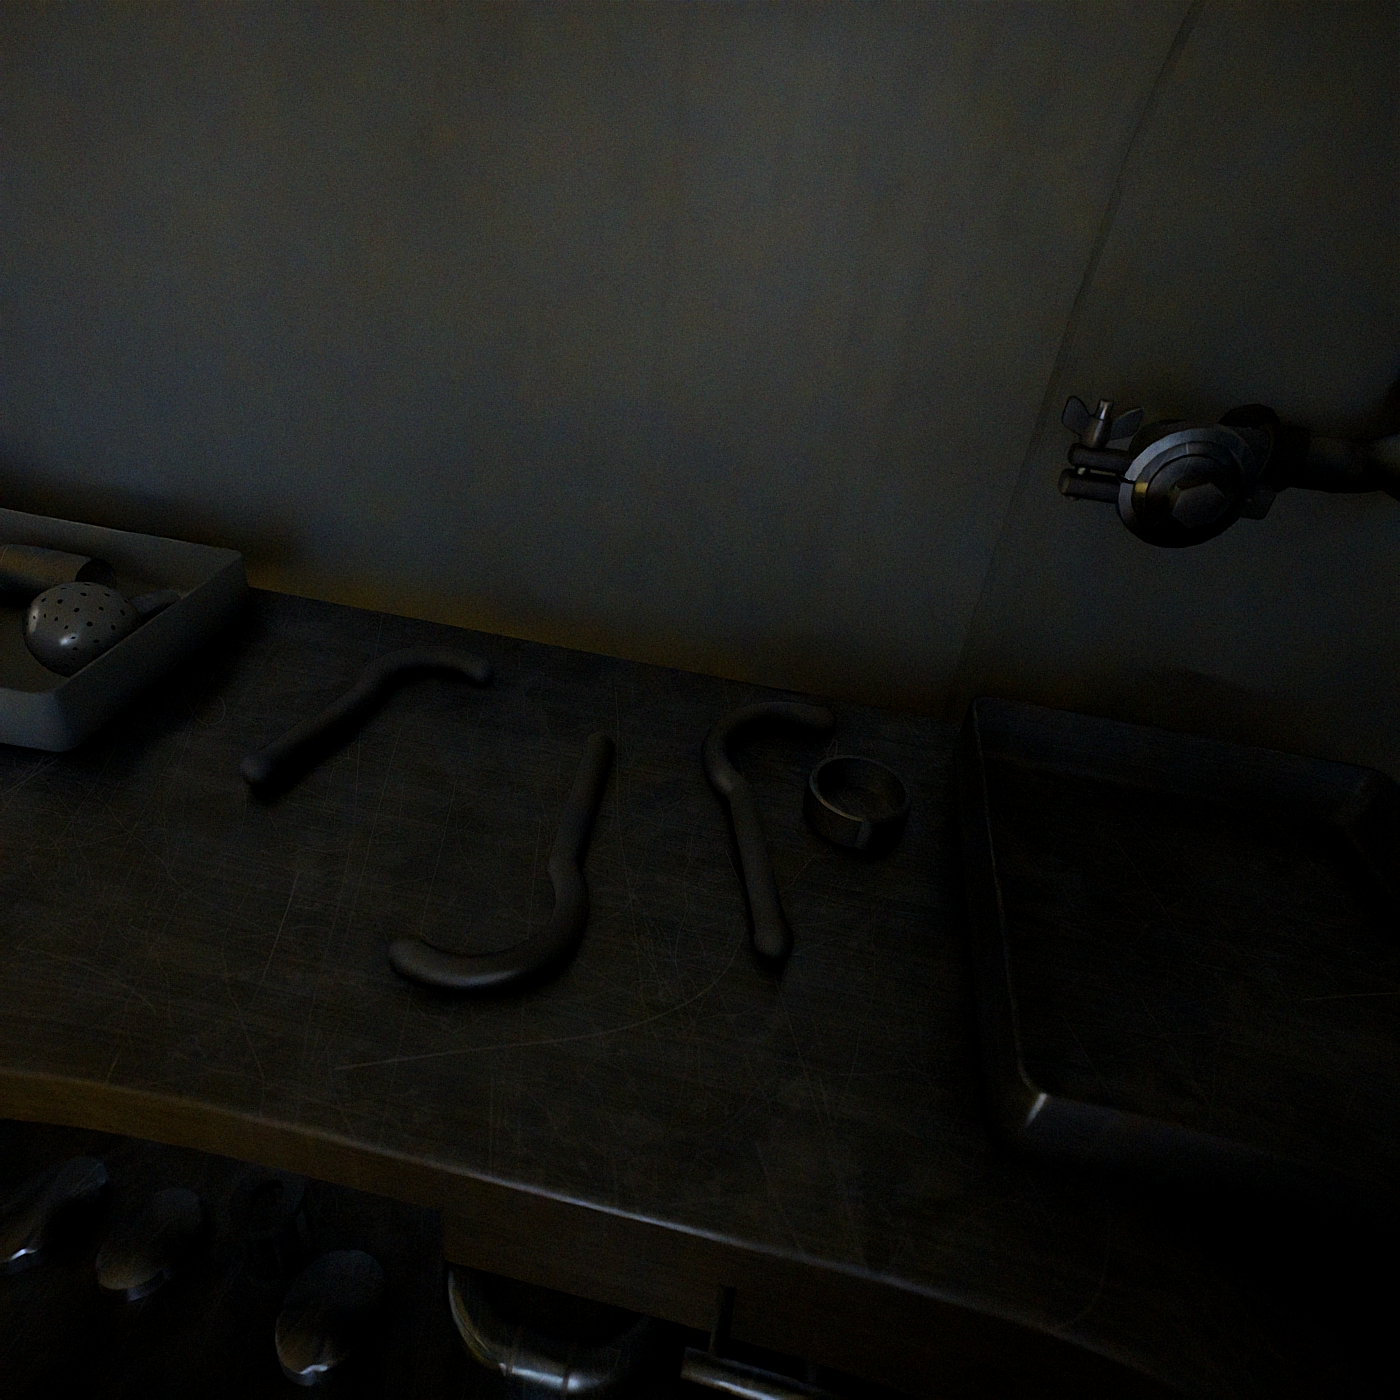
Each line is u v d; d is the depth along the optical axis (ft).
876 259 1.841
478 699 2.057
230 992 1.371
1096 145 1.676
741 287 1.919
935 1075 1.379
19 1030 1.296
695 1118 1.282
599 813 1.782
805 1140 1.272
